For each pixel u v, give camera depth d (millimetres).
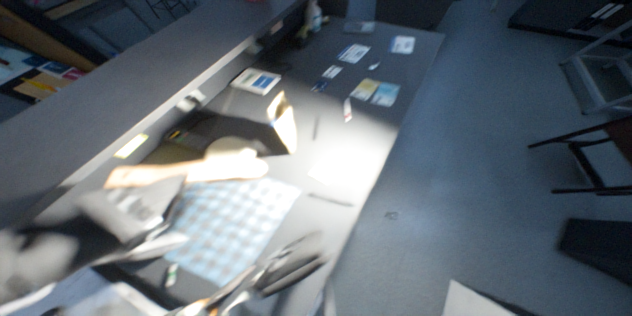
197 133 577
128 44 2198
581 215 1266
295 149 571
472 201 1316
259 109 646
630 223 1003
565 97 1757
